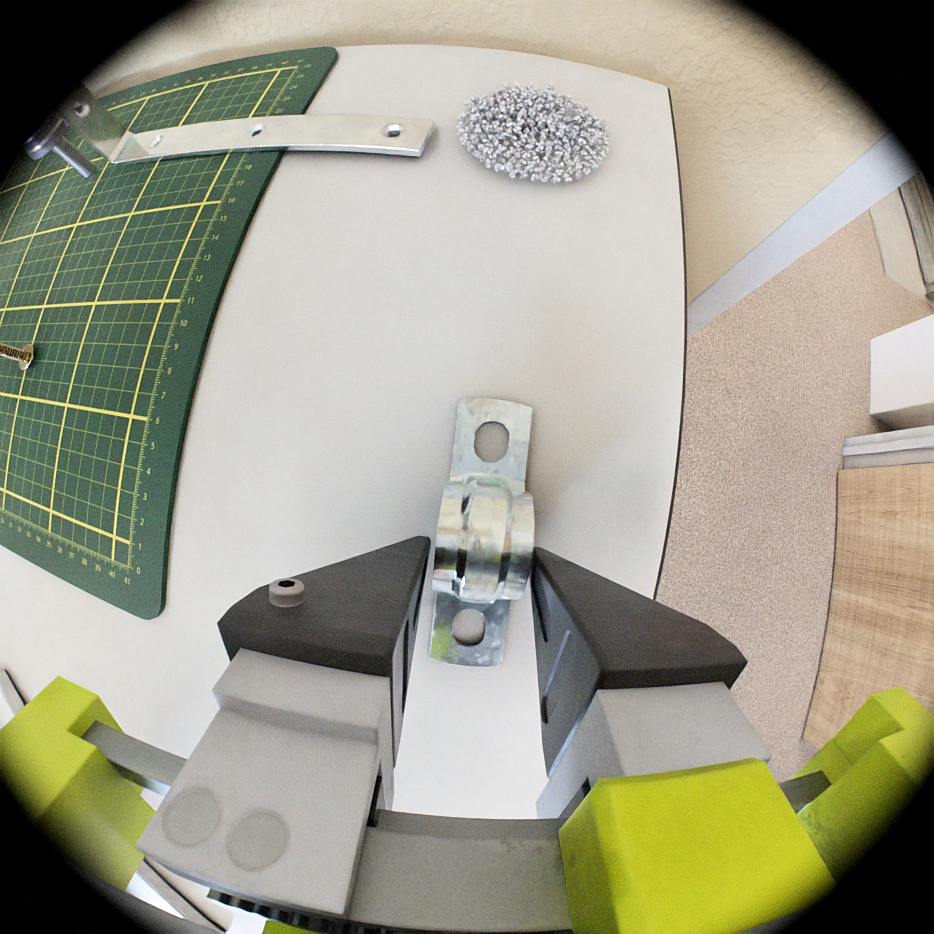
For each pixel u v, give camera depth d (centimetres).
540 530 11.1
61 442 11.1
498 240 11.4
